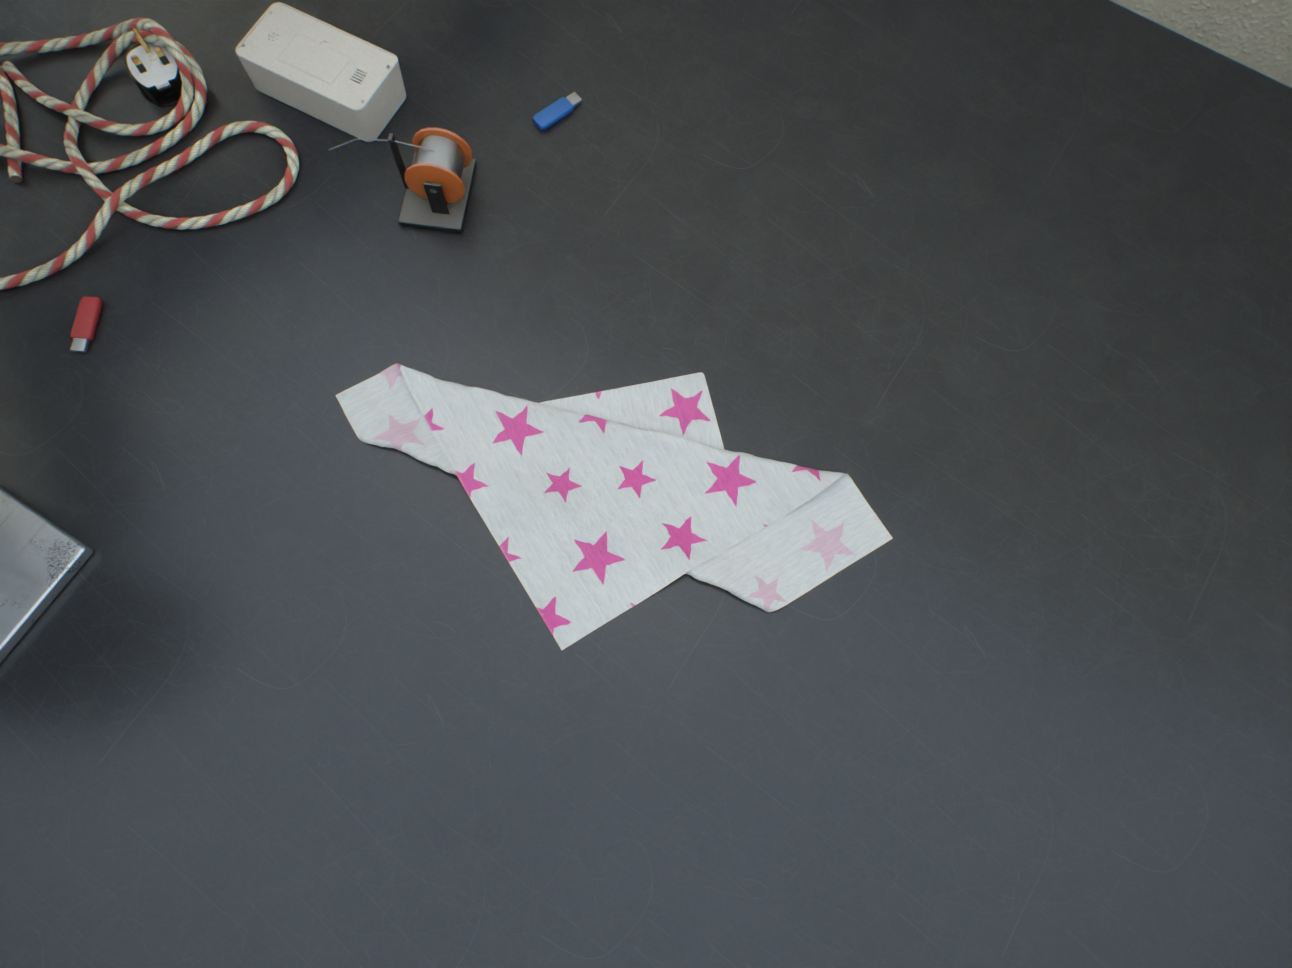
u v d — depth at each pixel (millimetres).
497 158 808
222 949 603
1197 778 665
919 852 640
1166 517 728
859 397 749
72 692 650
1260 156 844
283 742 645
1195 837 652
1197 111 858
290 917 610
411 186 753
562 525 696
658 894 625
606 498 709
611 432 722
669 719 662
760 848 637
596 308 765
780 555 703
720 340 761
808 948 618
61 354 732
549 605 683
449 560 692
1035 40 877
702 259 784
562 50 849
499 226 786
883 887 632
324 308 754
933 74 858
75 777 632
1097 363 769
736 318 768
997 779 658
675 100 836
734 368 753
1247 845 651
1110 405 757
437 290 764
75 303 746
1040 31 880
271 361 737
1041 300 786
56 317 742
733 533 704
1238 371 772
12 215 770
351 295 759
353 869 621
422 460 708
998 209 813
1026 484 731
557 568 692
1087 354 771
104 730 643
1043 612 699
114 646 661
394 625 675
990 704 675
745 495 714
